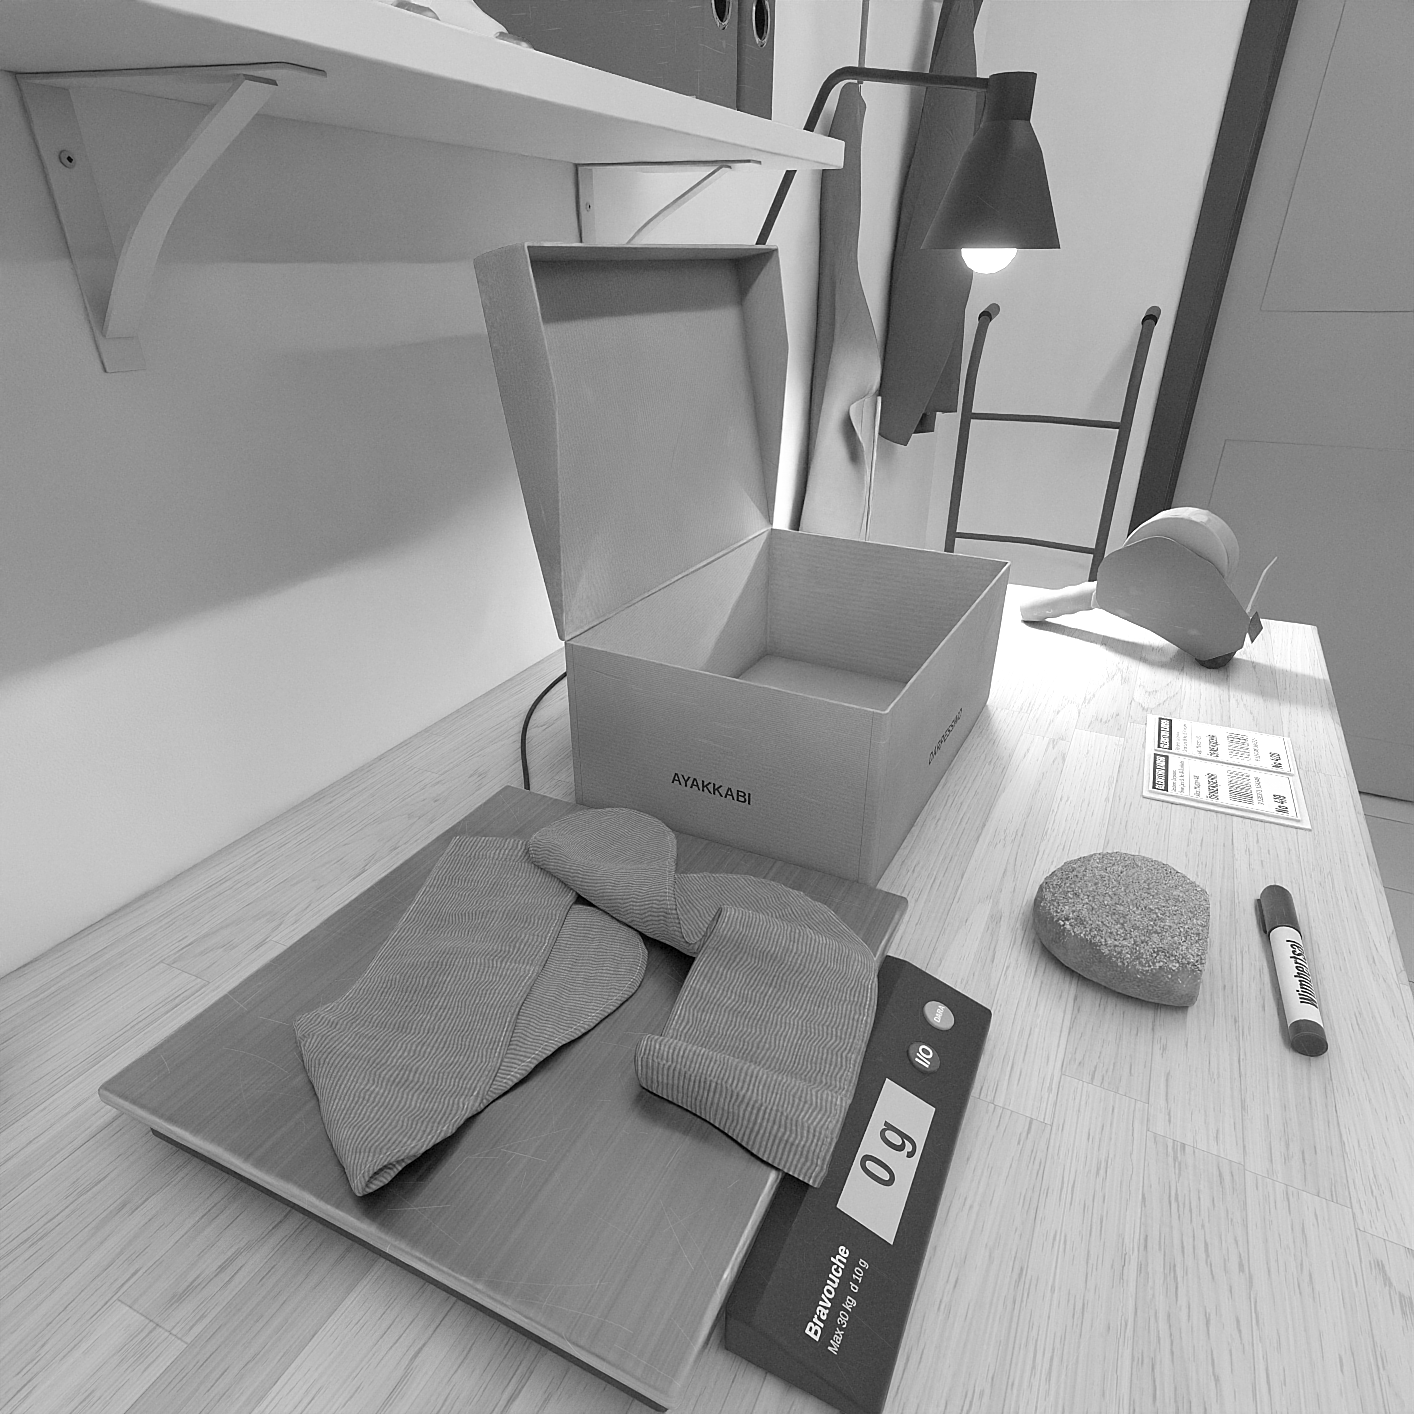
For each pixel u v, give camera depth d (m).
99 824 0.598
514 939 0.506
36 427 0.522
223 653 0.651
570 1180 0.389
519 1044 0.445
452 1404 0.357
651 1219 0.374
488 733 0.838
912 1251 0.392
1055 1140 0.462
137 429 0.570
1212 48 1.928
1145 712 0.889
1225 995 0.553
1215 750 0.813
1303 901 0.634
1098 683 0.947
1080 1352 0.376
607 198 0.946
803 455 1.590
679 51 0.663
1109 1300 0.394
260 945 0.583
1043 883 0.598
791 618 0.967
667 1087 0.419
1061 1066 0.503
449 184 0.754
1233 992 0.555
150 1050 0.451
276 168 0.619
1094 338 2.209
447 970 0.485
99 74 0.461
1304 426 2.196
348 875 0.648
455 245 0.772
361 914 0.540
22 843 0.559
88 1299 0.393
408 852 0.672
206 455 0.612
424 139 0.711
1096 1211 0.429
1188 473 2.333
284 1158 0.398
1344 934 0.604
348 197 0.672
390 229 0.710
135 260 0.512
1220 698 0.918
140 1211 0.427
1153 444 2.232
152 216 0.494
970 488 2.466
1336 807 0.741
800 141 0.810
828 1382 0.346
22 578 0.530
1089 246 2.143
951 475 2.474
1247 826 0.715
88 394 0.542
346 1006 0.464
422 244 0.740
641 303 0.726
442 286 0.768
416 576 0.805
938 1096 0.459
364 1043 0.441
